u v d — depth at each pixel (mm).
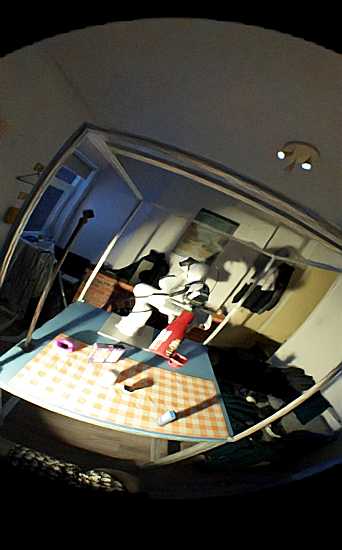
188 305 751
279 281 2408
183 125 1289
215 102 875
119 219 2704
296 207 346
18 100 715
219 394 818
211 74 620
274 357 2133
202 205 2377
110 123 1594
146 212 2694
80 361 728
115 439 833
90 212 499
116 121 1519
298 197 1750
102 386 631
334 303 1869
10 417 656
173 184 2332
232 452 681
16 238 357
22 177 1359
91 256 2780
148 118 1322
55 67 638
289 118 772
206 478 542
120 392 634
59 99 987
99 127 314
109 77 805
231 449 717
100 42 402
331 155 909
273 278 2290
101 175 2598
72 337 874
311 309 2962
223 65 523
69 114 1227
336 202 1439
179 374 906
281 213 471
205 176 453
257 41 273
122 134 321
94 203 2662
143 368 857
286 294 2763
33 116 950
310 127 764
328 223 353
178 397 714
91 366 727
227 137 1255
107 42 407
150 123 1405
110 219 2702
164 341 577
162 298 1076
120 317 1299
